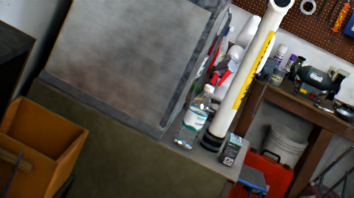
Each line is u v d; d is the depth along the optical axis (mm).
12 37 1735
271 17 2833
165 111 2757
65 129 2621
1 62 1616
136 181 2763
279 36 6360
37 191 2308
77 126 2618
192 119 2778
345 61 6360
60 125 2619
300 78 5998
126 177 2763
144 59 2738
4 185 2309
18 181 2306
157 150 2745
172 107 2755
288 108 5855
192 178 2751
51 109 2746
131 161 2755
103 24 2730
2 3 2182
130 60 2741
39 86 2738
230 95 2876
